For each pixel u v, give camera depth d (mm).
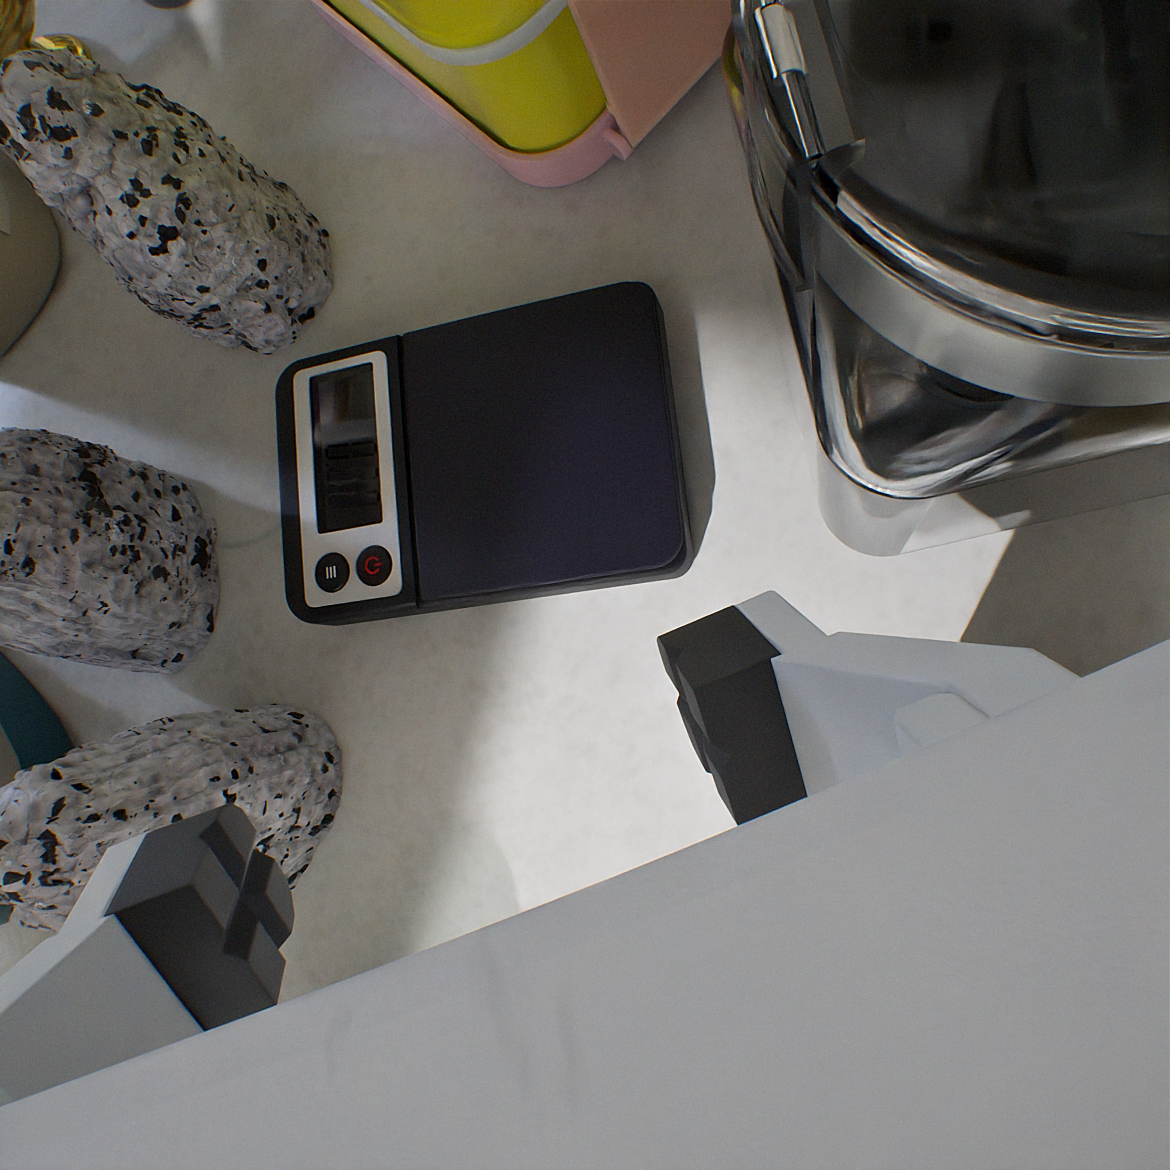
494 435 226
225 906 83
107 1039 74
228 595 267
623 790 228
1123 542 200
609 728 231
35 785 173
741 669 81
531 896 233
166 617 246
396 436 236
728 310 231
